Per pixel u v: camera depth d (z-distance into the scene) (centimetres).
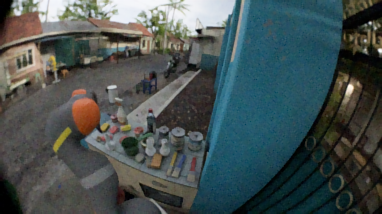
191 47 642.1
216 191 64.1
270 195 53.7
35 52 213.8
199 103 267.3
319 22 21.2
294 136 39.6
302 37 25.5
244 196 64.0
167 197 84.7
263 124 39.8
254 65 32.6
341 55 25.0
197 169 76.0
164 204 94.3
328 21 19.6
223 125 42.6
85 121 26.6
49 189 48.0
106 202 20.7
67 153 19.9
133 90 368.1
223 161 50.7
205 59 654.8
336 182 18.3
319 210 18.6
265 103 36.6
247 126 41.2
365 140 129.8
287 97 34.3
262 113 38.2
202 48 629.3
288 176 47.5
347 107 246.6
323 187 23.2
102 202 20.0
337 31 19.6
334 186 18.3
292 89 32.8
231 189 61.0
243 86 35.8
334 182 19.2
